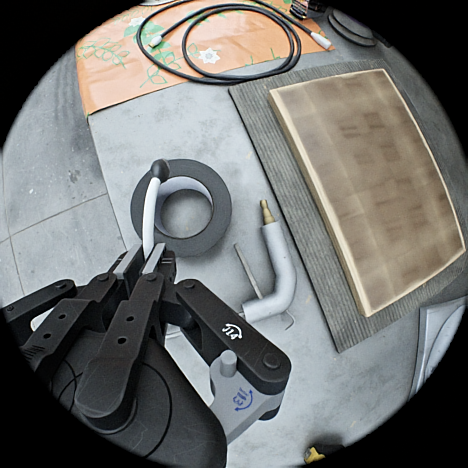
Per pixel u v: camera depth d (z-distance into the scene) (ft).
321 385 0.952
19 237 3.682
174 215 0.995
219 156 1.041
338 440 0.920
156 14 1.112
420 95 1.191
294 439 0.912
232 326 0.239
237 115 1.072
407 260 0.947
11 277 3.581
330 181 0.961
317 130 0.986
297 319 0.980
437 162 1.102
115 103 1.027
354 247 0.935
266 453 0.894
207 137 1.048
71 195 3.848
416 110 1.138
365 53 1.192
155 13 1.099
